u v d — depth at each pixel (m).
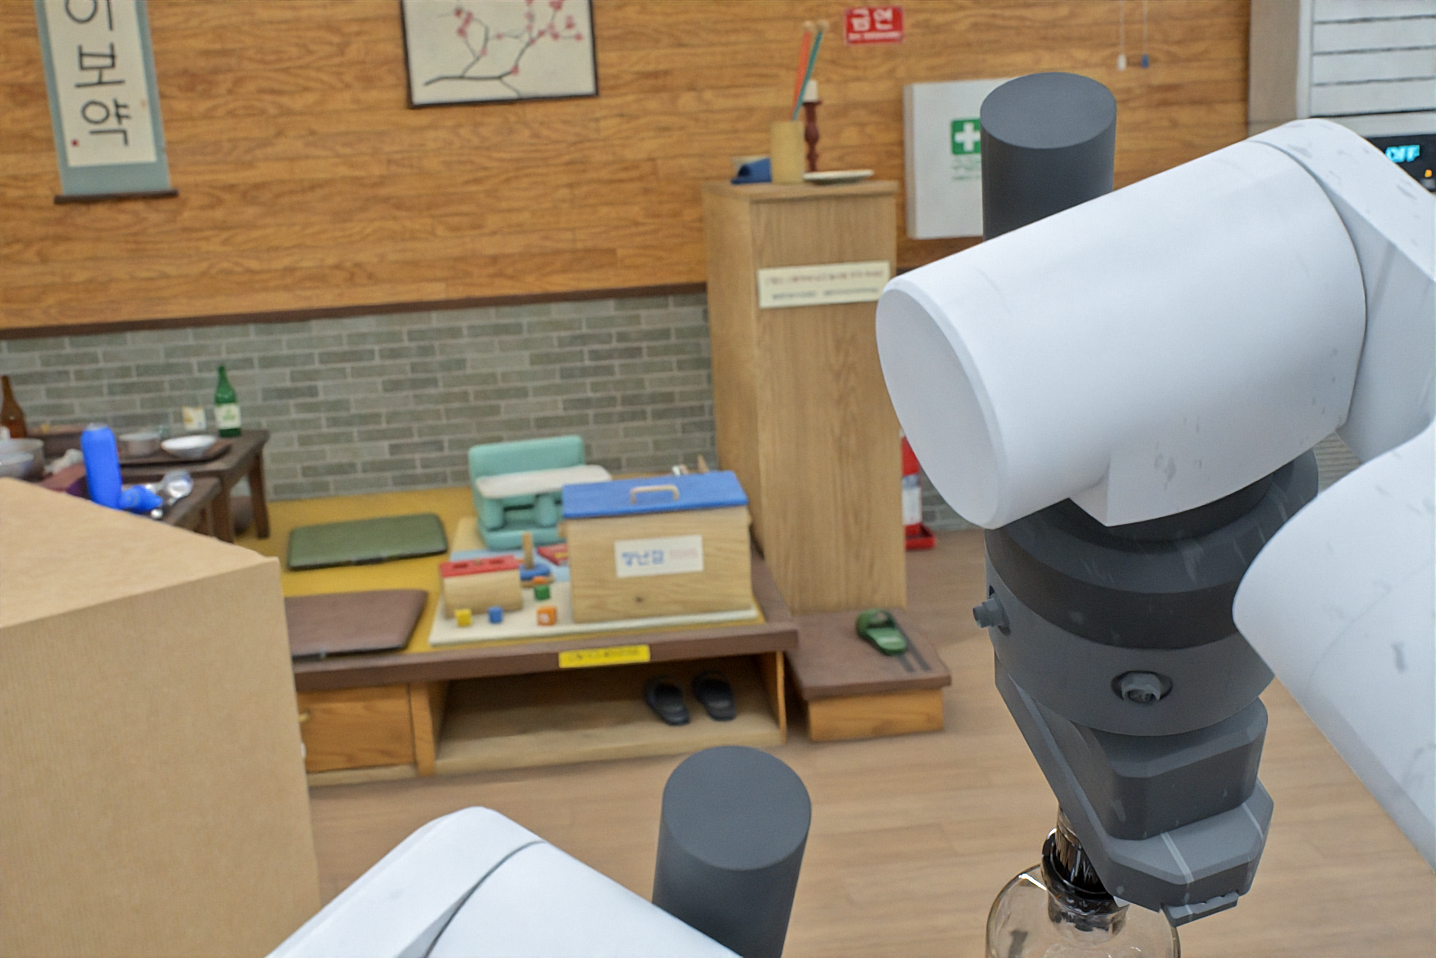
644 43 5.010
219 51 4.898
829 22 5.049
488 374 5.201
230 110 4.941
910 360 0.371
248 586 1.923
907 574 4.952
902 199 5.198
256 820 1.970
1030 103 0.393
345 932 0.308
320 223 5.043
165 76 4.899
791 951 2.697
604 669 4.111
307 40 4.915
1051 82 0.398
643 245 5.158
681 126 5.078
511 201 5.083
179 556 1.986
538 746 3.605
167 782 1.878
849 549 4.111
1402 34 4.839
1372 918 2.690
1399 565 0.293
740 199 4.042
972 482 0.363
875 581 4.138
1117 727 0.435
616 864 3.066
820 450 4.044
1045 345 0.339
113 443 3.585
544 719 3.774
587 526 3.524
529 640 3.545
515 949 0.315
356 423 5.196
